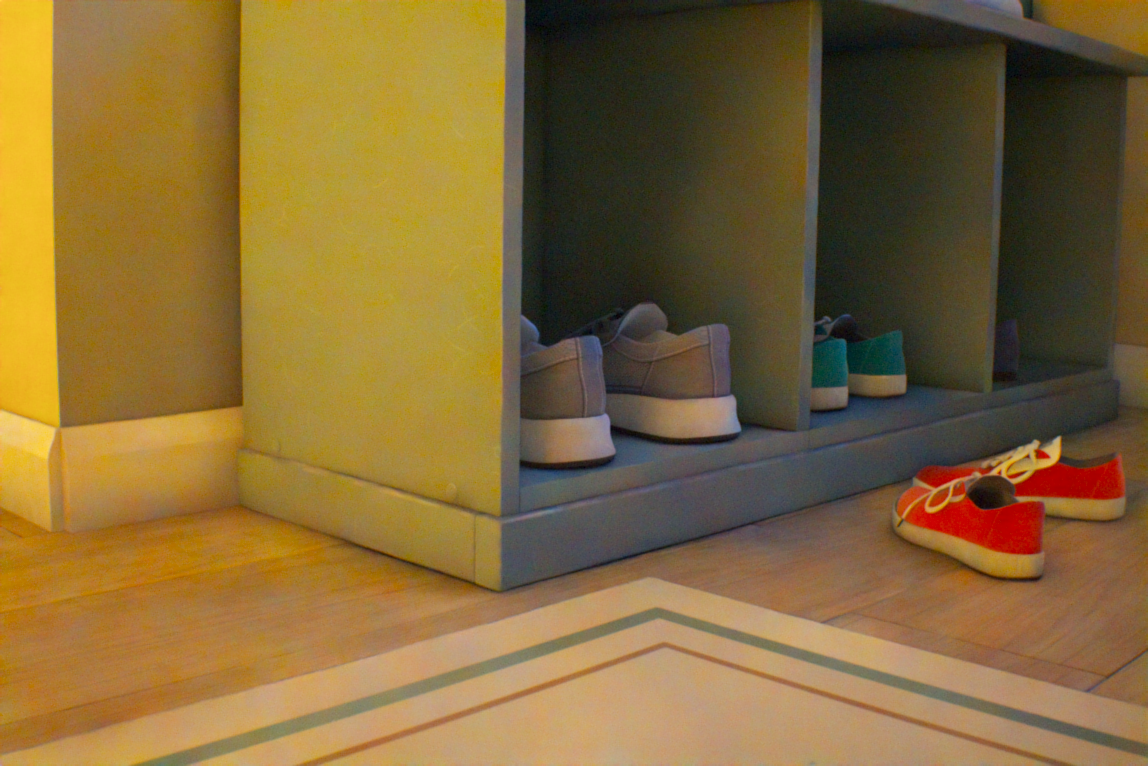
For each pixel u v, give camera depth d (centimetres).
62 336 101.0
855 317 148.9
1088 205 162.6
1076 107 162.3
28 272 103.6
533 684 71.5
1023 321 170.6
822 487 116.4
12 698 67.8
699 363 107.4
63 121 98.8
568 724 66.0
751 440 109.7
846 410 125.9
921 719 66.7
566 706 68.4
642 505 99.2
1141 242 173.6
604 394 98.7
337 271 100.5
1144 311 174.3
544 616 83.2
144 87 103.4
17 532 101.6
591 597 87.3
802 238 111.8
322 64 99.6
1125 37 171.9
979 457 137.7
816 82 110.4
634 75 123.2
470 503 92.0
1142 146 172.0
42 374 103.2
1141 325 174.8
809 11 108.9
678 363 107.9
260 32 105.3
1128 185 174.1
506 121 86.2
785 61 111.2
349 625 82.2
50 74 97.9
